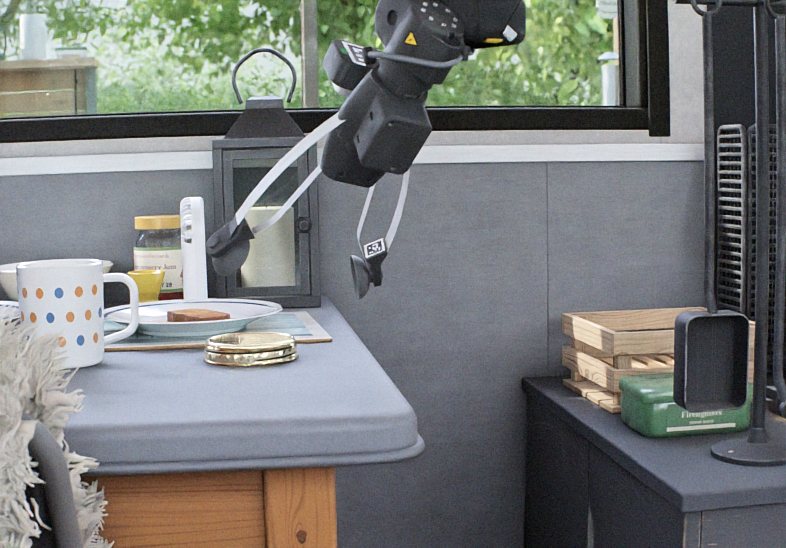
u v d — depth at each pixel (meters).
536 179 1.644
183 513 0.907
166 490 0.903
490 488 1.684
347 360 1.076
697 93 1.661
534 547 1.648
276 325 1.278
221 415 0.850
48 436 0.739
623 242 1.670
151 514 0.904
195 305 1.343
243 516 0.913
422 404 1.658
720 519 1.084
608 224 1.664
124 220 1.578
